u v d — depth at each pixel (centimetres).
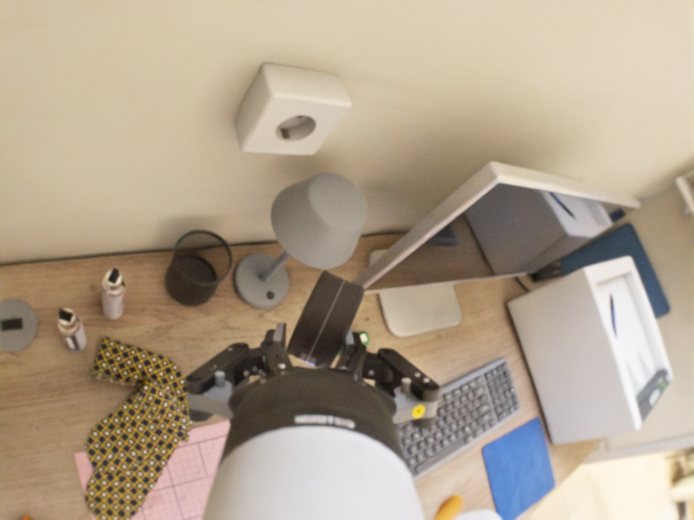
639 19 36.9
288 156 48.8
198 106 35.7
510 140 61.4
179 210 52.6
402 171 61.7
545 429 87.0
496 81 44.9
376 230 84.1
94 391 47.9
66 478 41.2
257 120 34.6
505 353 90.0
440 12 32.5
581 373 79.0
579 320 79.4
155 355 53.6
